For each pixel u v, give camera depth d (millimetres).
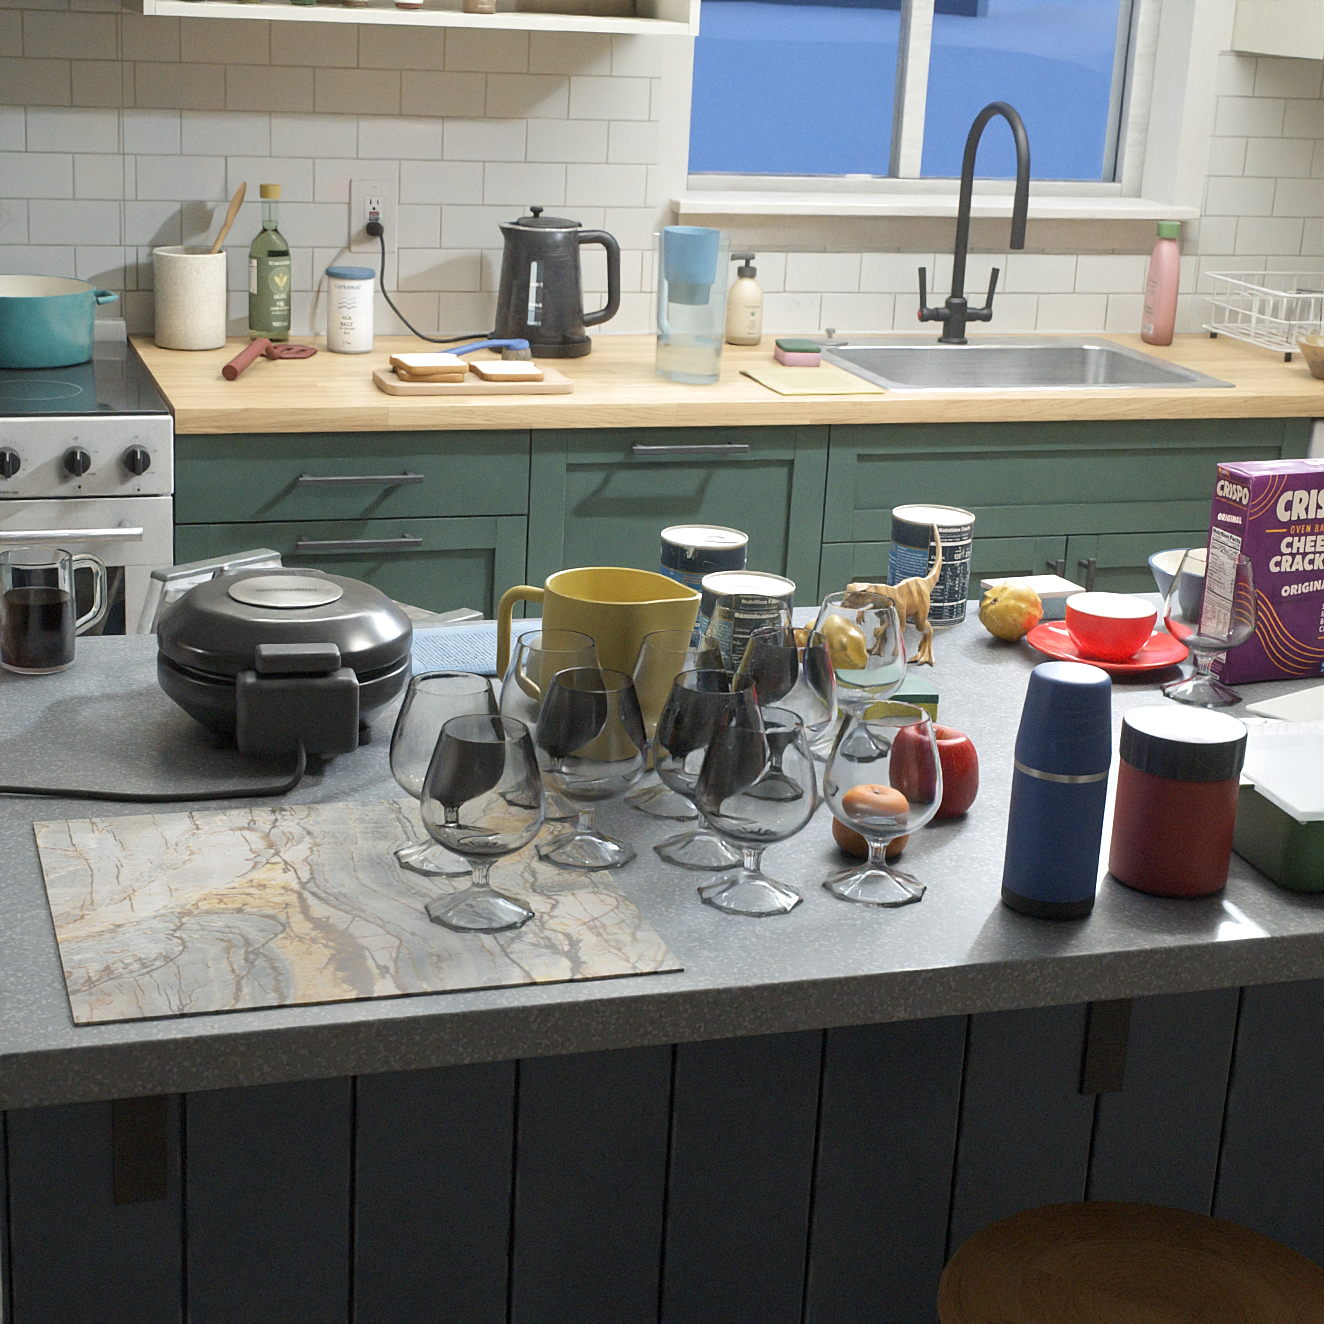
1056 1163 2079
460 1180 1899
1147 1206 1894
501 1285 1940
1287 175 4614
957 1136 2045
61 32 3846
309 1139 1846
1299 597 2348
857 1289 2052
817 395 3799
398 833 1853
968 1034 2015
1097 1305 1757
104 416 3406
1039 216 4425
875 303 4426
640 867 1816
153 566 3480
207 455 3503
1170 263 4425
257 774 1972
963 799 1942
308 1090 1834
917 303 4452
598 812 1926
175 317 3886
